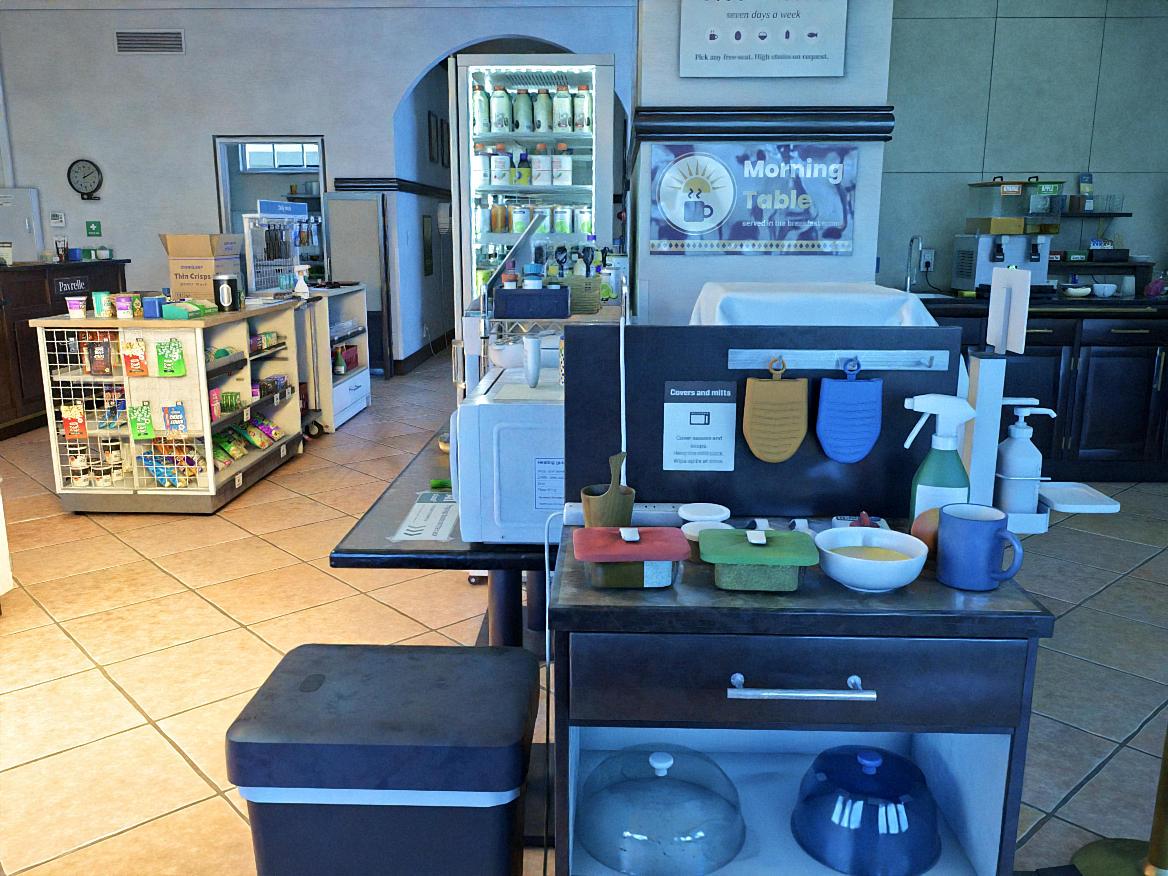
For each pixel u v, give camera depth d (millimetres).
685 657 1166
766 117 3156
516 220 3331
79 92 8239
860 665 1160
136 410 4217
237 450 4954
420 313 9428
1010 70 5235
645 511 1467
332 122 8223
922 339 1451
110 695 2731
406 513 1984
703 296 2487
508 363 2181
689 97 3172
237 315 4542
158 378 4272
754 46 3114
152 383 4277
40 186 8422
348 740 1310
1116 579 3653
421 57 8085
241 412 4711
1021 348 1527
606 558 1178
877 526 1372
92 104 8257
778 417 1440
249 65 8145
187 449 4558
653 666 1169
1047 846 2070
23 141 8343
